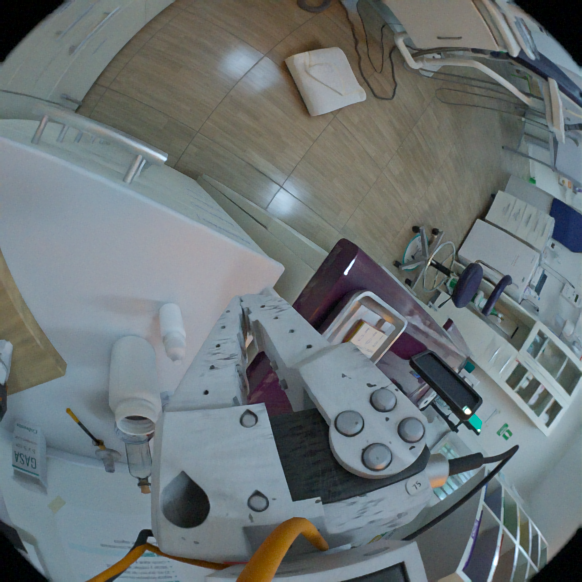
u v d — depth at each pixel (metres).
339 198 1.225
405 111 1.062
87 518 0.166
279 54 0.678
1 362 0.093
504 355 1.575
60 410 0.198
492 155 1.653
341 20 0.611
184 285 0.208
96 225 0.144
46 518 0.096
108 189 0.136
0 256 0.093
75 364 0.187
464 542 0.193
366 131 1.059
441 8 0.213
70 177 0.113
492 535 0.216
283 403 0.293
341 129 1.005
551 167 1.142
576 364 0.935
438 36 0.371
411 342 0.380
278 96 0.805
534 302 1.692
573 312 1.256
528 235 1.534
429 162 1.352
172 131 0.722
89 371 0.199
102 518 0.189
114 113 0.562
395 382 0.457
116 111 0.561
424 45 0.466
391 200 1.389
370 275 0.235
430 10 0.257
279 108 0.841
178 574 0.172
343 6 0.537
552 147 0.927
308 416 0.057
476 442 1.685
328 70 0.698
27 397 0.162
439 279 2.232
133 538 0.194
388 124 1.078
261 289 0.249
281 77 0.754
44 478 0.137
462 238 2.073
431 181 1.456
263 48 0.638
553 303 1.494
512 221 1.689
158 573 0.153
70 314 0.163
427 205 1.566
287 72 0.747
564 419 1.003
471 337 1.875
